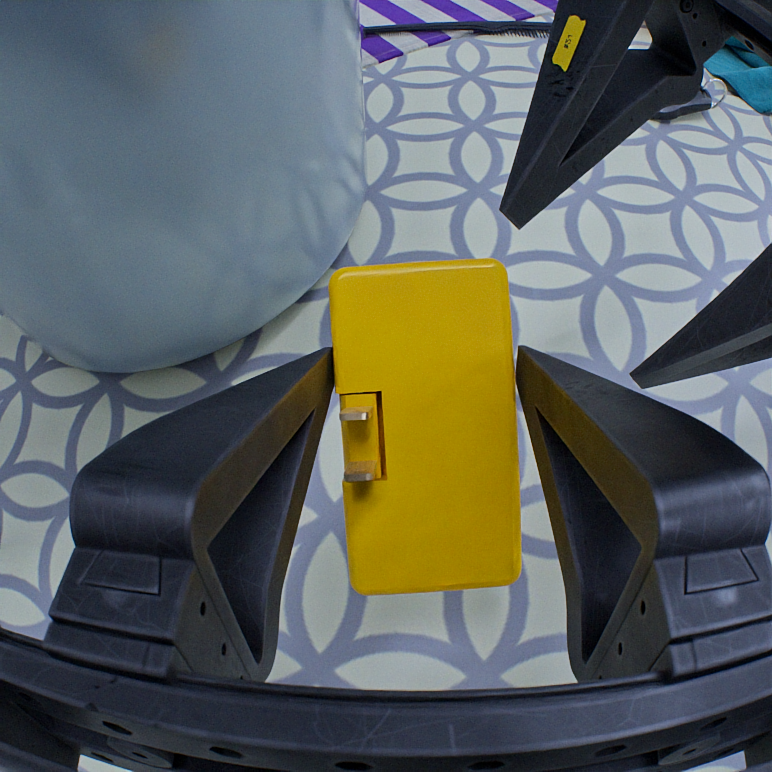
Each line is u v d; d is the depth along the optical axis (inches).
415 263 5.57
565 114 4.80
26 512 9.13
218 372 10.13
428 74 14.12
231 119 6.58
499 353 5.52
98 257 7.13
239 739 2.20
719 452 3.02
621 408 3.82
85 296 7.74
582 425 3.86
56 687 2.32
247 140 6.99
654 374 4.32
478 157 12.20
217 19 5.41
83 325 8.37
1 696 2.47
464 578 5.58
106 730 2.44
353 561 5.63
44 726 2.92
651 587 2.75
